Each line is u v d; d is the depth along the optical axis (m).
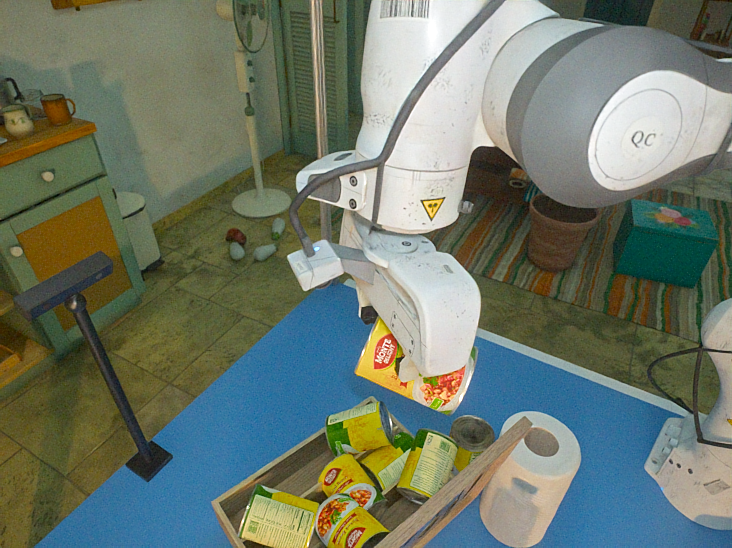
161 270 2.568
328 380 1.061
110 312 2.137
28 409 1.853
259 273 2.554
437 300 0.341
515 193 2.984
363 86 0.336
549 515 0.722
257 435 0.949
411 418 0.984
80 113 2.244
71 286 0.630
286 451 0.922
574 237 2.411
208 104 2.914
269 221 2.976
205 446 0.929
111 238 2.034
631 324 2.263
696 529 0.810
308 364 1.098
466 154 0.351
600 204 0.291
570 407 1.009
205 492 0.856
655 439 0.949
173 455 0.913
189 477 0.878
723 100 0.262
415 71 0.303
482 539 0.796
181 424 0.968
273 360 1.107
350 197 0.370
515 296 2.420
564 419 0.985
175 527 0.807
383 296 0.417
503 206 3.141
